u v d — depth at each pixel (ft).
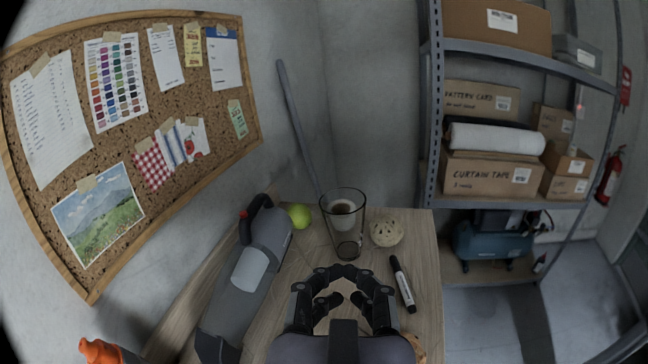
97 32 0.303
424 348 0.862
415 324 0.995
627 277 1.814
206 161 1.229
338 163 4.413
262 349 0.910
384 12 2.712
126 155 0.657
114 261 0.560
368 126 3.864
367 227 1.745
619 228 2.468
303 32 2.480
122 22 0.413
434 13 1.591
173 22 0.724
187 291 0.988
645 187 1.501
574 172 2.035
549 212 3.754
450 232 4.722
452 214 4.450
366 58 3.213
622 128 1.957
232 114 1.427
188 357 0.778
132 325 0.577
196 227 1.180
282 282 1.329
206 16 0.933
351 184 4.615
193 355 0.799
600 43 1.407
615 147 2.271
